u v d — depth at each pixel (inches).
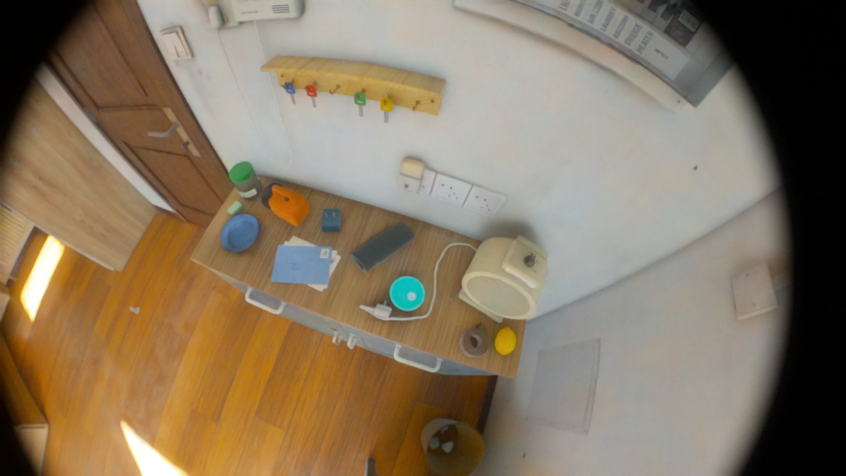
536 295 19.20
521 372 41.66
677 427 11.42
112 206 47.81
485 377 53.09
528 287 18.74
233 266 26.40
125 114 24.49
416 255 28.05
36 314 46.42
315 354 53.19
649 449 13.06
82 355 45.46
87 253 43.21
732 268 10.23
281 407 48.43
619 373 20.49
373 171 24.82
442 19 10.57
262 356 52.10
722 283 11.05
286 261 26.77
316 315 29.47
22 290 48.26
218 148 28.10
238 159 29.33
